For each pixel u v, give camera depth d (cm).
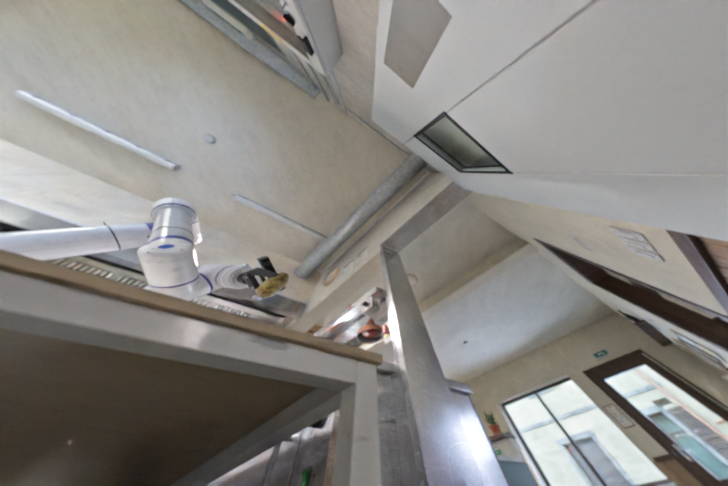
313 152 219.7
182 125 198.2
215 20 154.9
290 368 29.0
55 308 21.4
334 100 177.3
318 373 30.6
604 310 417.1
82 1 152.9
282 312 205.1
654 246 84.1
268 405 43.5
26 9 152.9
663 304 206.0
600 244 119.6
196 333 26.4
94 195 197.8
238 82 184.4
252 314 256.1
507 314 399.5
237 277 62.2
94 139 198.9
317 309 209.3
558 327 437.8
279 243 276.2
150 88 182.0
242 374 36.3
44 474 55.3
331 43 80.8
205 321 28.4
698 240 64.6
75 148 201.6
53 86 176.5
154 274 49.1
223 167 220.9
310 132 209.5
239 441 51.3
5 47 162.3
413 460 48.1
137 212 209.3
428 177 229.5
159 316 25.8
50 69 170.9
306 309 223.1
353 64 98.3
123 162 211.2
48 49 164.7
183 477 65.2
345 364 34.4
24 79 172.9
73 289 23.5
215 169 221.3
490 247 307.4
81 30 160.6
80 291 23.7
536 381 438.5
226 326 29.2
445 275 331.1
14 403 35.7
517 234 272.9
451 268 324.0
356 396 30.7
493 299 372.2
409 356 74.3
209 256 213.1
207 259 208.4
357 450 24.9
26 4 151.7
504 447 192.9
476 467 52.2
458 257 313.0
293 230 267.4
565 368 419.3
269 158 219.6
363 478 23.0
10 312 19.7
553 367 434.0
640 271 120.5
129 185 223.3
